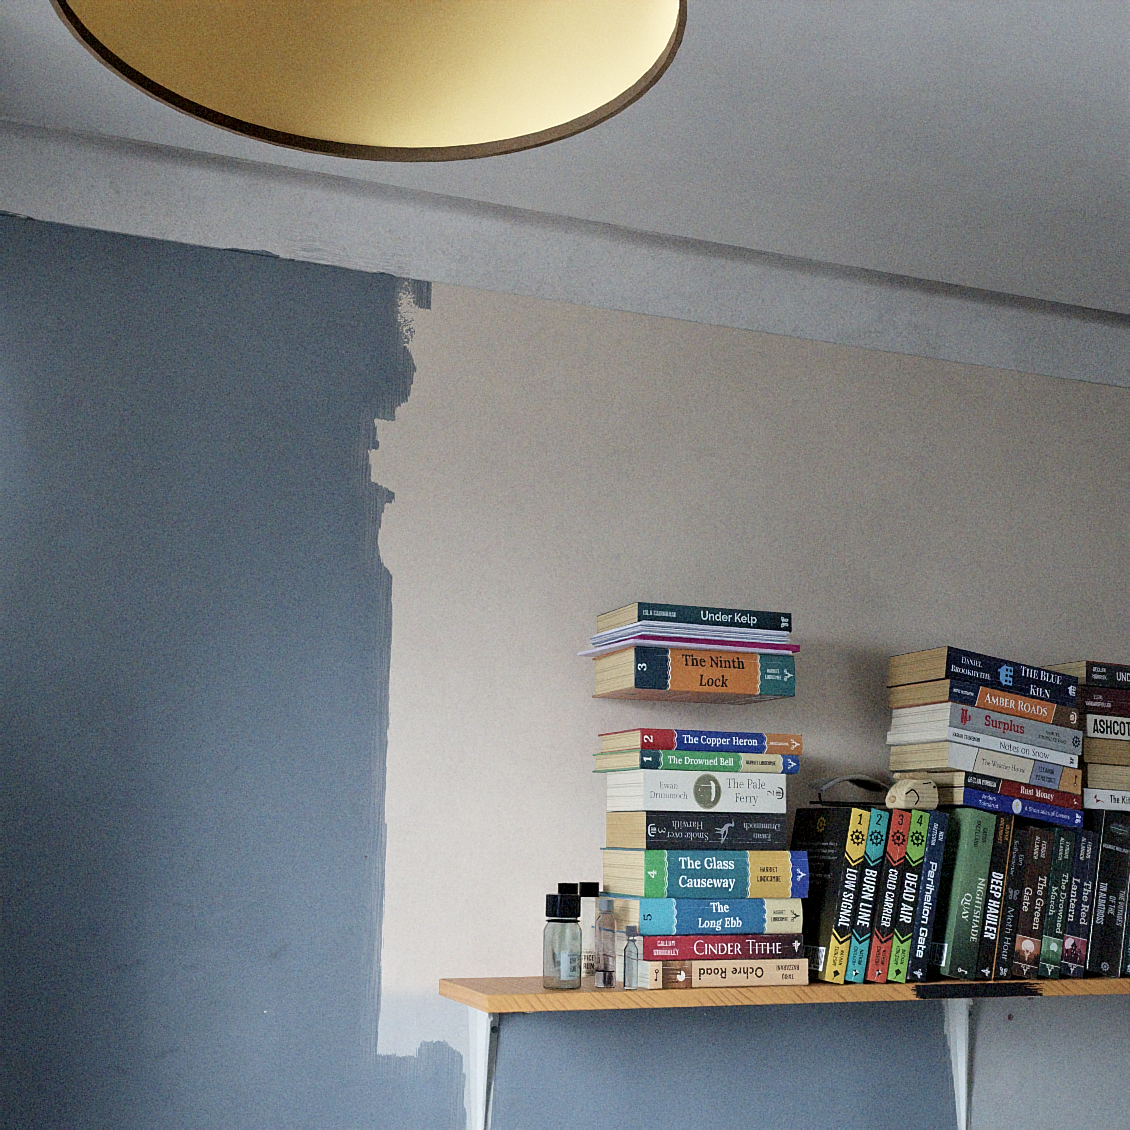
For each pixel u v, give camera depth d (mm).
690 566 1861
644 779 1614
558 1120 1678
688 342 1915
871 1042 1841
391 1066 1620
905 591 1974
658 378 1890
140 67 818
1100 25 1357
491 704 1733
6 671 1543
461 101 902
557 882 1725
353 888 1637
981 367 2085
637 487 1852
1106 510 2125
